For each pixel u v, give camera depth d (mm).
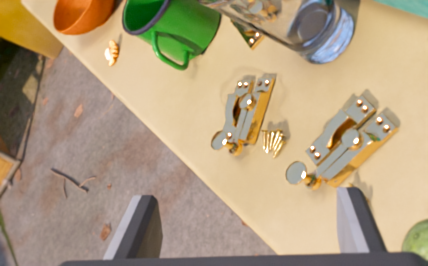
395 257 139
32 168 2502
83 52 881
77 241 2041
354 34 506
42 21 1052
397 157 433
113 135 2123
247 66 594
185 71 670
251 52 598
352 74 492
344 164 447
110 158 2081
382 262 138
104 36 850
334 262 139
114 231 1903
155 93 699
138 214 196
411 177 419
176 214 1711
